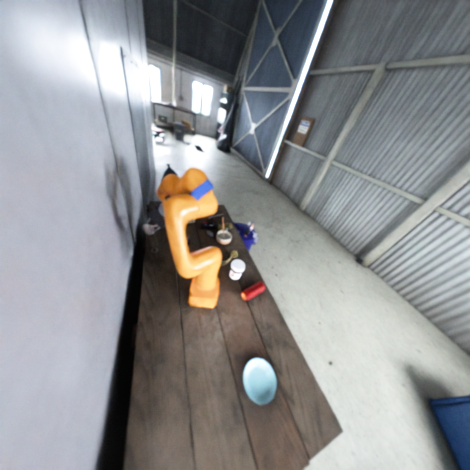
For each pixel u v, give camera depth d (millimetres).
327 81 2990
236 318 696
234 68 6260
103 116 516
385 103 2232
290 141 3928
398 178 2138
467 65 1622
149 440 403
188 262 496
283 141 4051
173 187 577
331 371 1232
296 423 493
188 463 392
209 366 546
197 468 390
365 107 2442
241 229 1689
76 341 317
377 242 2381
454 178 1663
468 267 1667
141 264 1112
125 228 727
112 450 470
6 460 177
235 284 830
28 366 209
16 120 208
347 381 1207
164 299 680
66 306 291
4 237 186
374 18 2297
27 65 229
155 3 4576
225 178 3968
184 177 504
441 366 1502
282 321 739
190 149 5257
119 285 604
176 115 7113
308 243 2595
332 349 1365
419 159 1946
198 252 554
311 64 3192
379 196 2325
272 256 2113
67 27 334
